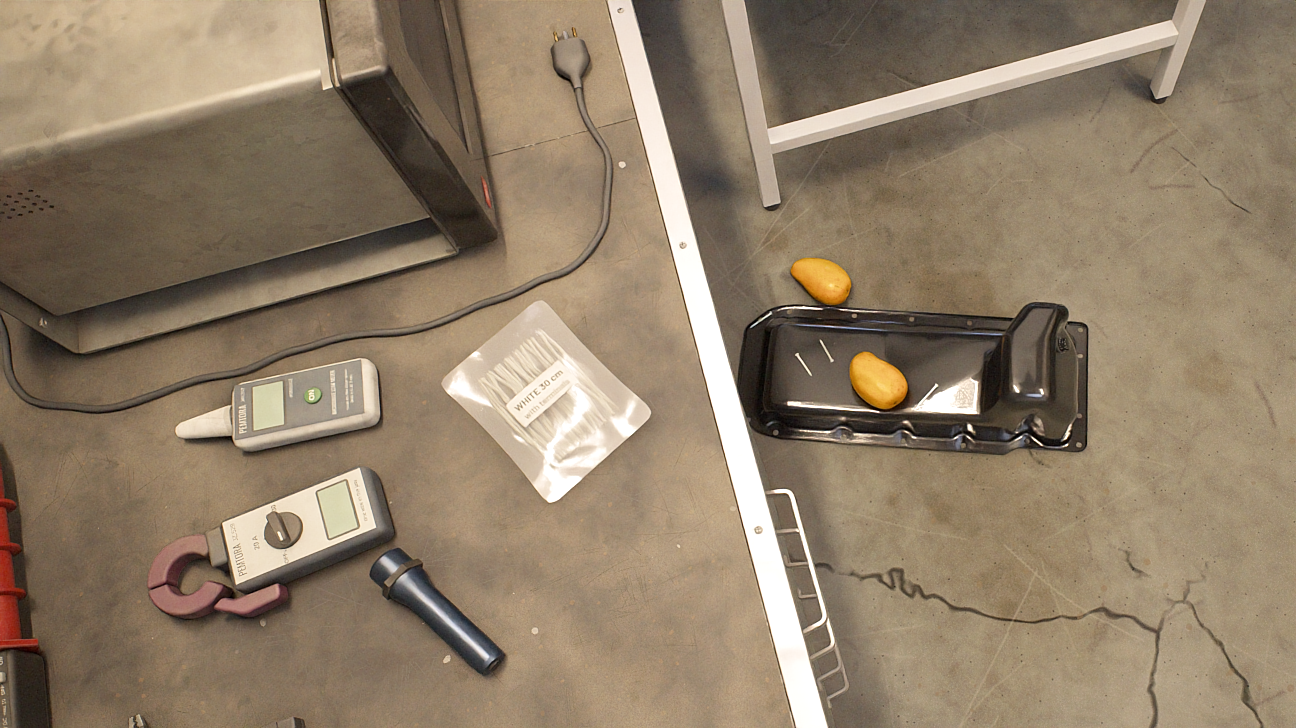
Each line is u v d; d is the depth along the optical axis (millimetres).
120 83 883
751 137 1928
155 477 1048
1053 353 1858
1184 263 2092
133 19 904
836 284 2030
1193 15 1982
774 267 2116
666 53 2301
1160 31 2023
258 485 1042
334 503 999
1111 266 2095
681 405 1057
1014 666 1839
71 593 1010
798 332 1987
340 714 965
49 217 928
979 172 2176
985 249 2116
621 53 1204
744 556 1003
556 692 966
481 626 988
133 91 879
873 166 2189
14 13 911
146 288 1047
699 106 2251
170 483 1045
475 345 1086
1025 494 1942
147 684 979
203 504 1037
